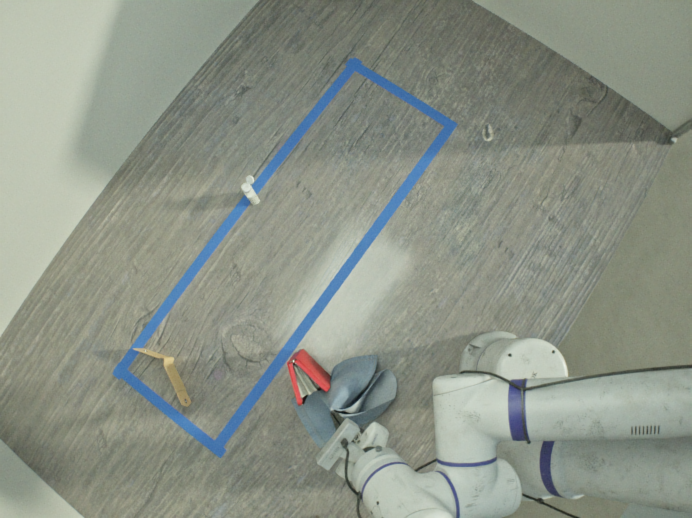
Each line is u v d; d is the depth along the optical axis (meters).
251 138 1.361
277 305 1.284
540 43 1.384
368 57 1.390
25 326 1.295
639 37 1.127
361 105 1.366
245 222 1.322
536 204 1.306
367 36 1.402
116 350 1.278
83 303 1.301
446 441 0.751
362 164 1.338
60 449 1.238
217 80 1.394
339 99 1.371
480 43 1.389
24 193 1.080
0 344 1.289
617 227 1.289
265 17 1.423
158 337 1.280
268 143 1.357
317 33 1.408
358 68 1.385
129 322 1.289
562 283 1.270
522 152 1.331
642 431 0.625
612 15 1.126
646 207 2.021
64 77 0.982
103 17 0.972
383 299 1.279
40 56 0.891
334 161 1.342
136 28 1.079
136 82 1.201
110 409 1.253
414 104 1.362
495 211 1.307
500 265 1.283
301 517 1.196
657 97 1.258
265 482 1.213
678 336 1.928
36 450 1.239
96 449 1.236
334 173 1.337
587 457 0.826
